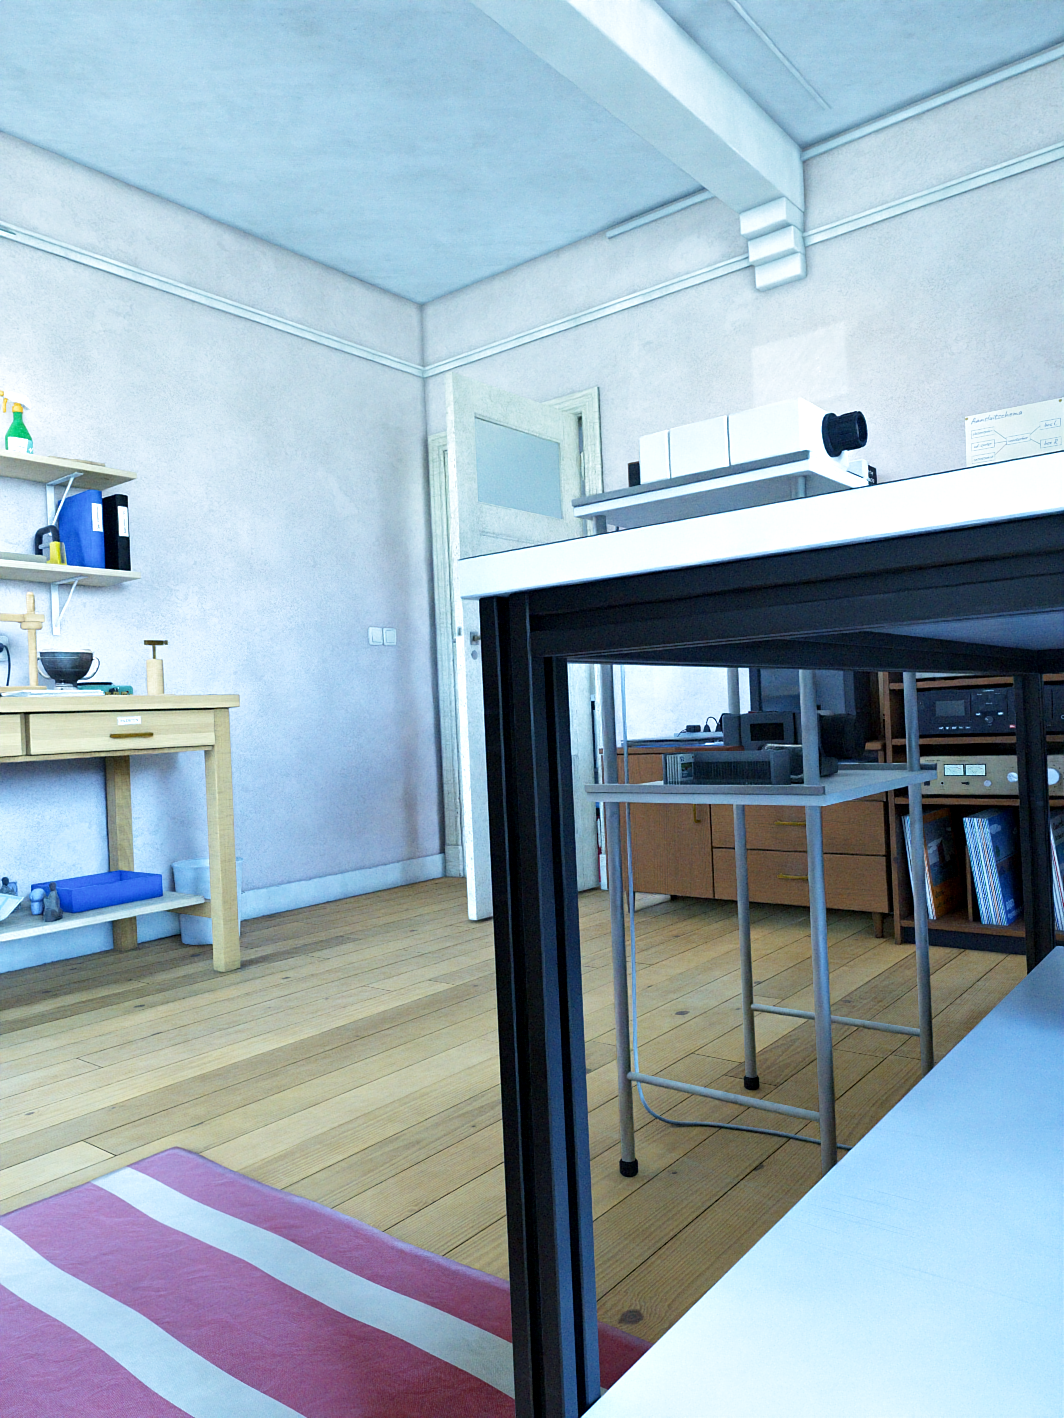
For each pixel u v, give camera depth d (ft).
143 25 9.471
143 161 11.711
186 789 12.478
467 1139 5.863
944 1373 2.482
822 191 11.937
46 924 9.163
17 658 10.932
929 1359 2.537
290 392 13.973
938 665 4.853
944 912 10.281
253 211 12.950
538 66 10.327
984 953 9.602
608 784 5.227
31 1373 3.844
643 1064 6.984
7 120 10.824
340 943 11.341
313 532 14.198
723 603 2.074
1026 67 10.488
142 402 12.209
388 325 15.500
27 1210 5.151
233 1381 3.743
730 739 5.854
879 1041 7.240
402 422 15.657
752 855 11.075
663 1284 4.285
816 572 1.913
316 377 14.346
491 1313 4.073
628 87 9.528
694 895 11.540
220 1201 5.154
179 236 12.694
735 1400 2.419
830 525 1.861
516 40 9.916
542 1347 2.421
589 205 13.184
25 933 8.966
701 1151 5.562
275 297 13.832
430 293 15.661
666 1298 4.182
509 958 2.409
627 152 11.981
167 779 12.280
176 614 12.461
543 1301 2.371
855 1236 3.140
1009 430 10.727
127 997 9.408
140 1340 4.023
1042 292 10.499
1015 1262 2.955
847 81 10.807
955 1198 3.350
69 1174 5.636
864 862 10.296
